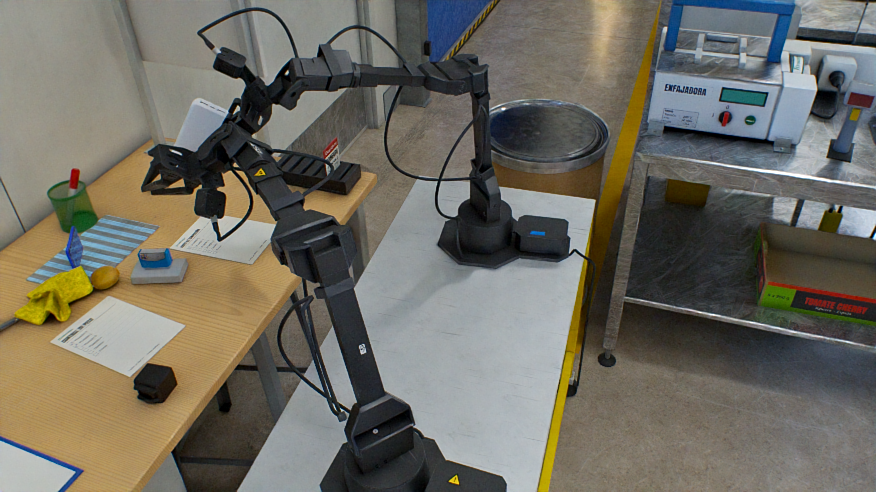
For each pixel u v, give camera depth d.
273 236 1.040
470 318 1.463
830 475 1.984
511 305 1.491
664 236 2.372
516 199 1.803
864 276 2.184
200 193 1.204
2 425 1.229
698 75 1.800
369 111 3.562
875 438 2.078
